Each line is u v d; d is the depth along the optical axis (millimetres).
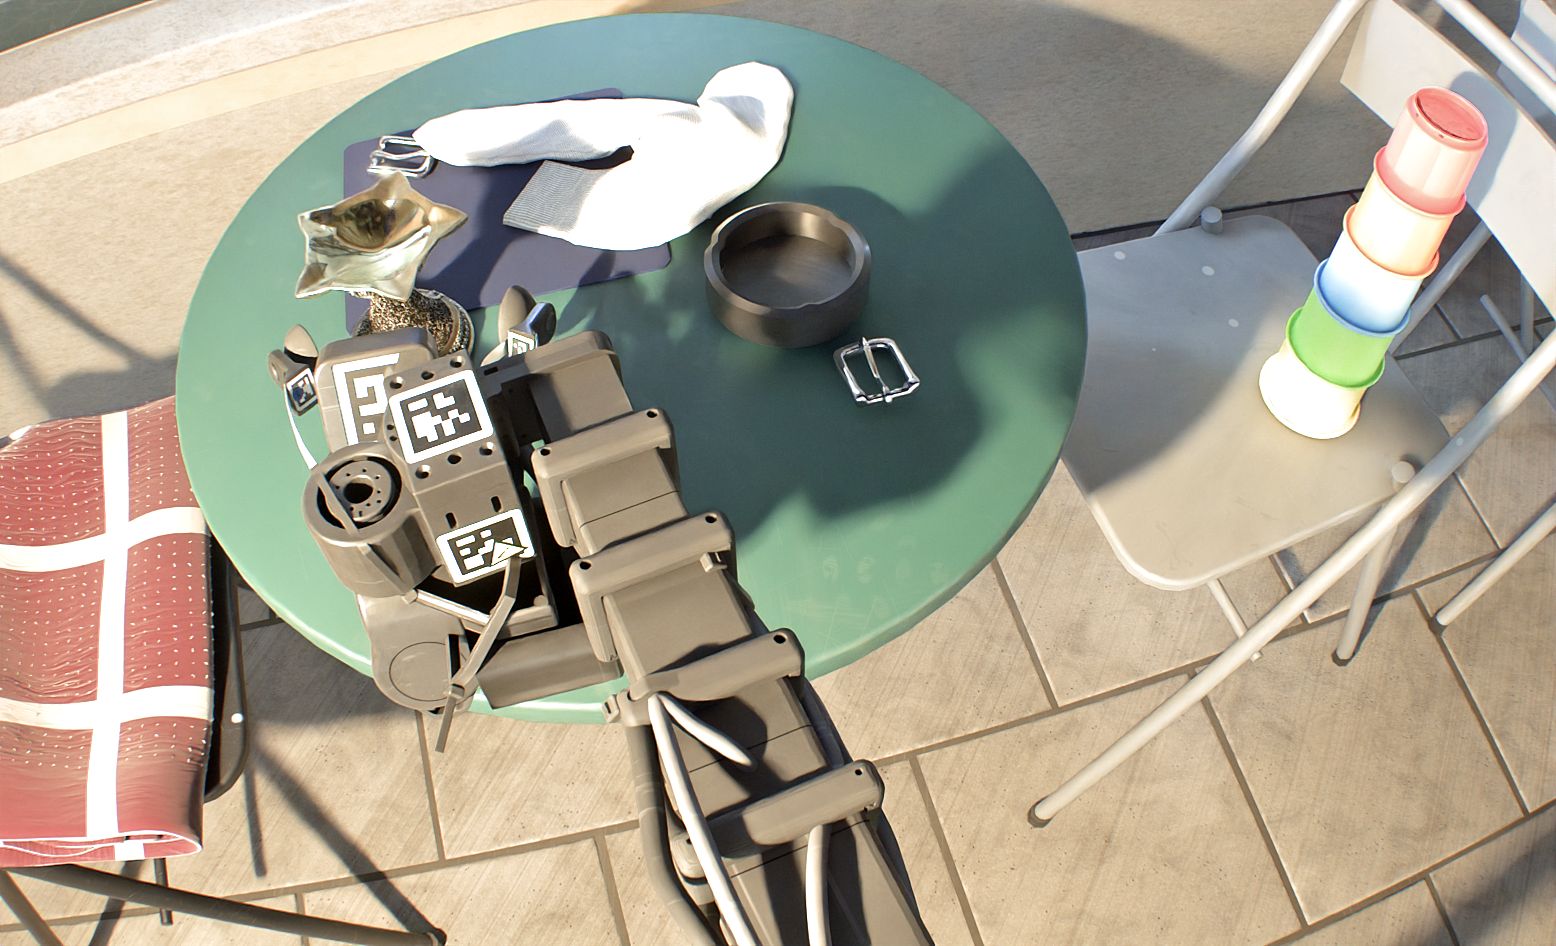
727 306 700
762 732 327
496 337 717
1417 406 1036
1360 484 981
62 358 1401
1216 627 1408
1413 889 1190
